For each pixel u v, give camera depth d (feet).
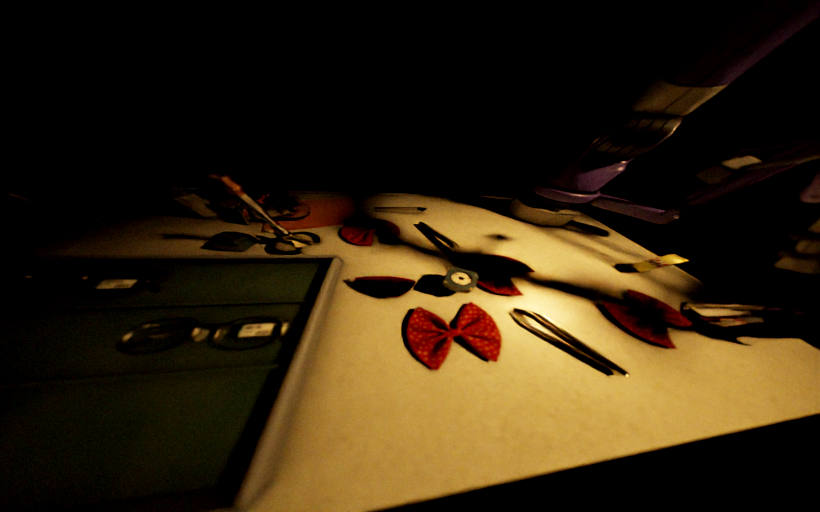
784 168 0.672
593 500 1.750
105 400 0.416
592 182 0.977
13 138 4.126
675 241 4.181
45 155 4.522
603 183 0.989
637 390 0.529
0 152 4.379
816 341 2.660
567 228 1.258
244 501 0.295
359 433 0.418
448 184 6.485
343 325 0.610
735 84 3.867
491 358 0.547
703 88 0.631
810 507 1.821
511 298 0.752
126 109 3.792
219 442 0.381
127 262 0.694
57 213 0.883
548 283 0.836
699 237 3.853
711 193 0.817
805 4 0.465
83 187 1.177
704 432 0.468
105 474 0.340
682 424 0.477
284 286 0.692
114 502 0.316
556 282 0.845
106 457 0.355
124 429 0.384
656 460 1.992
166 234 0.890
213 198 1.196
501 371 0.540
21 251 0.742
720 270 3.416
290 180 4.824
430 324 0.622
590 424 0.462
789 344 0.687
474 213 1.324
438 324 0.614
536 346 0.606
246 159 4.180
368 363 0.529
